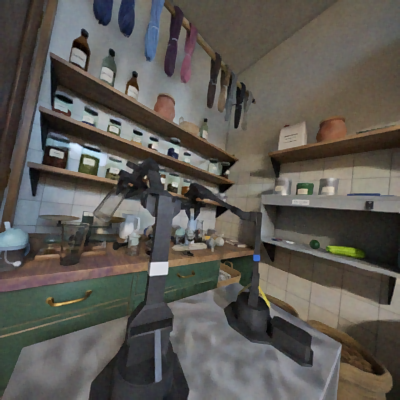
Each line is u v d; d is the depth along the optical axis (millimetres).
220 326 540
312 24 1297
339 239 963
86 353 381
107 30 1041
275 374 400
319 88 1185
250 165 1580
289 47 1431
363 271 875
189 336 478
